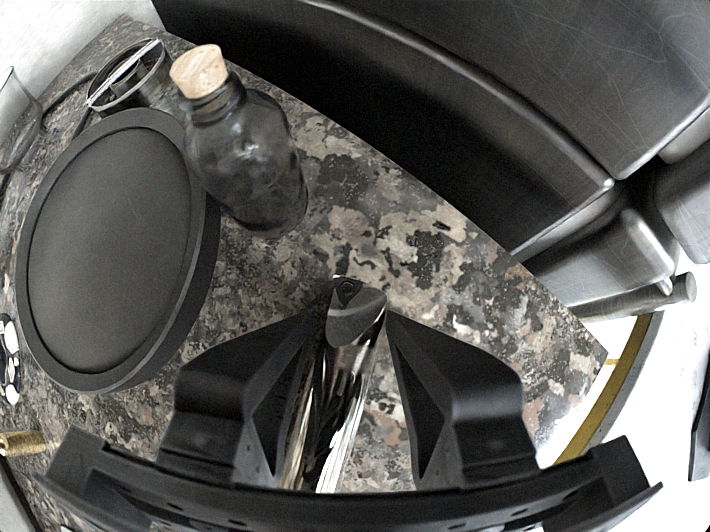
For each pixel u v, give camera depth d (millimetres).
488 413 66
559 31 71
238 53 240
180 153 160
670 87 50
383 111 188
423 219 163
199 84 69
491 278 155
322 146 174
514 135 130
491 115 131
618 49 58
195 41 269
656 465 143
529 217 168
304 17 152
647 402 161
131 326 135
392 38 130
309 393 121
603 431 164
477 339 148
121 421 136
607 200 127
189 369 71
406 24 117
